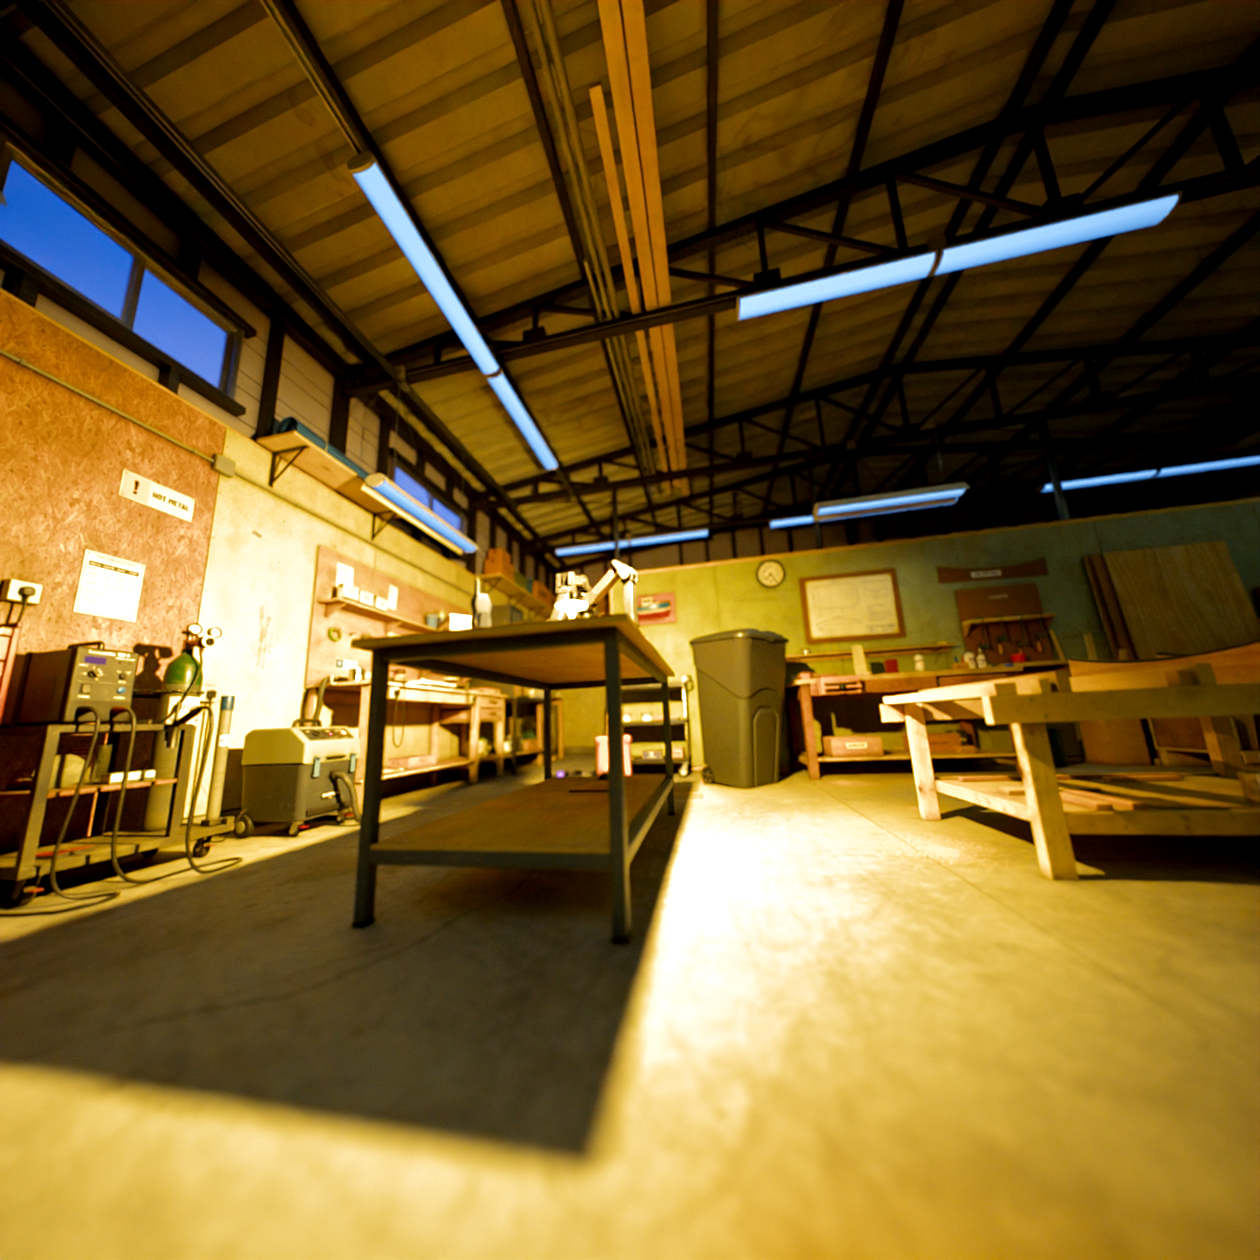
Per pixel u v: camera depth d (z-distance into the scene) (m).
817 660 4.195
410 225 2.263
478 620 1.242
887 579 4.191
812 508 4.510
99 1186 0.505
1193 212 3.216
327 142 2.373
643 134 2.086
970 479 6.568
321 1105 0.602
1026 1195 0.452
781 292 2.753
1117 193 3.146
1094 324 4.054
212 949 1.068
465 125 2.356
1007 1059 0.626
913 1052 0.647
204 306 2.566
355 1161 0.520
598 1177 0.489
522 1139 0.538
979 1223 0.429
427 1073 0.649
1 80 1.862
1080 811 1.316
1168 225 3.282
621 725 1.106
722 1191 0.469
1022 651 3.840
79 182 2.023
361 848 1.188
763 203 2.976
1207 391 3.921
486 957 0.971
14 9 1.832
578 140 2.099
